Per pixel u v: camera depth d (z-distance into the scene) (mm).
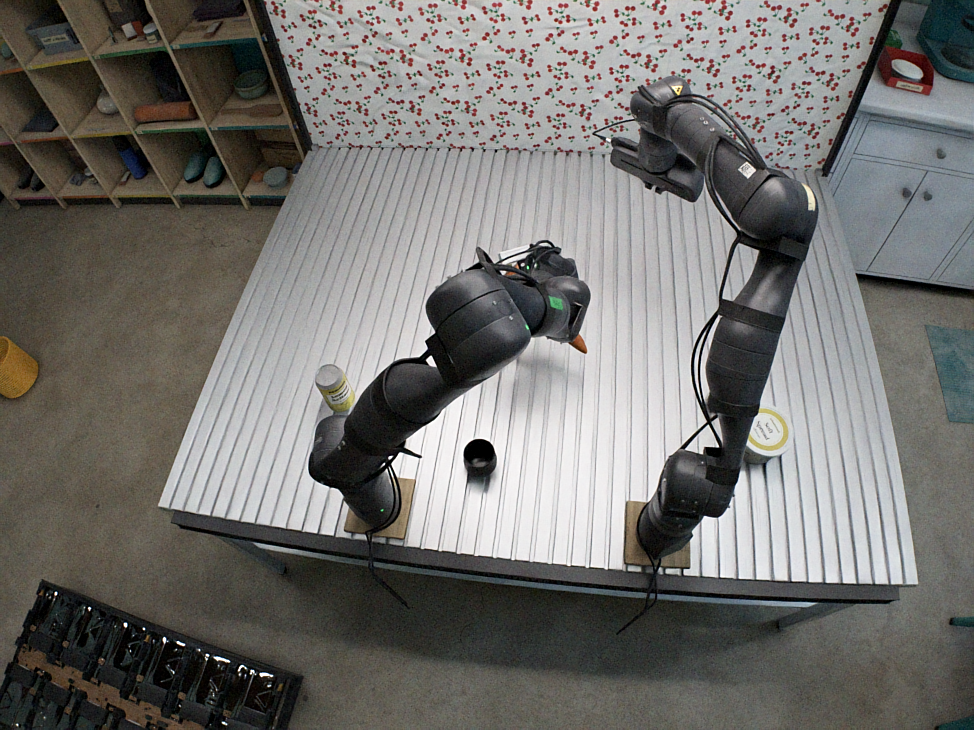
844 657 1566
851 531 1104
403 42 1507
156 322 2460
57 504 2029
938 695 1459
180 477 1283
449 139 1773
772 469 1183
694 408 1286
